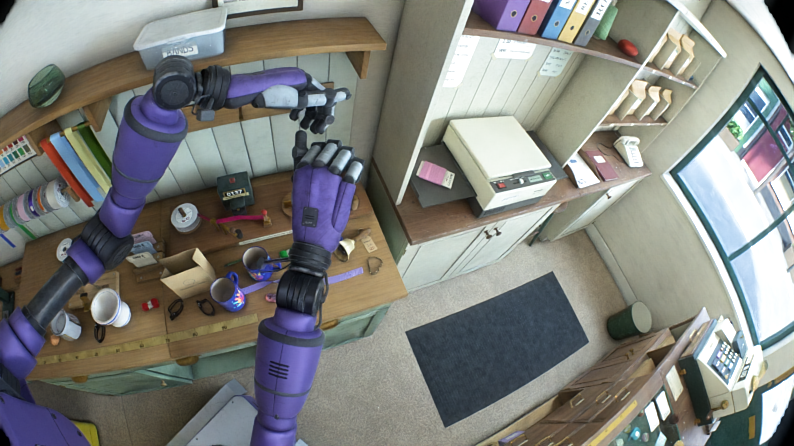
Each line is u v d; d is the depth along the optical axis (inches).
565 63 46.27
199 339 32.50
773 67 24.69
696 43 44.62
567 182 58.80
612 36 39.06
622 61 34.19
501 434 58.99
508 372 71.13
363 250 42.86
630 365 52.26
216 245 37.92
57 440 10.39
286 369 21.56
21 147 19.99
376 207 56.64
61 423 12.61
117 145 17.92
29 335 13.27
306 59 32.35
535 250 92.51
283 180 46.52
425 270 63.19
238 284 37.09
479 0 25.94
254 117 36.11
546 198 54.95
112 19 18.12
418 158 49.98
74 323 26.38
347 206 24.57
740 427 40.65
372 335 71.19
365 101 41.91
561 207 72.53
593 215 85.46
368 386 64.85
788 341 28.35
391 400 63.99
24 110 16.12
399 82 36.52
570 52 44.05
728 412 26.88
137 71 20.43
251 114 35.52
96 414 45.29
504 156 46.67
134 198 21.57
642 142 70.59
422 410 63.77
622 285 89.28
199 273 31.78
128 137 17.29
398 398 64.47
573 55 44.96
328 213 24.33
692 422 33.80
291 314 23.05
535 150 49.28
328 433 57.88
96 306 27.52
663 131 65.45
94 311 26.90
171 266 32.18
